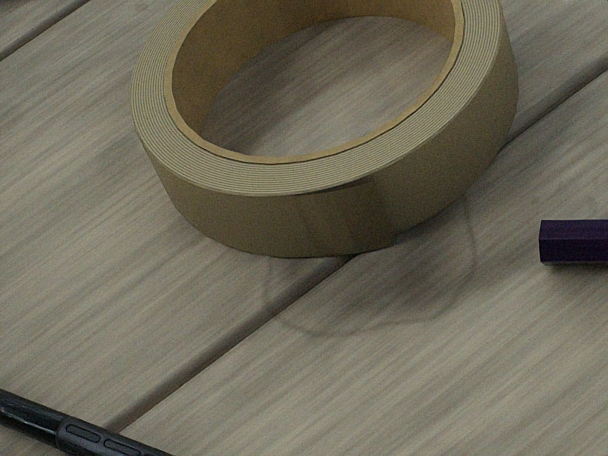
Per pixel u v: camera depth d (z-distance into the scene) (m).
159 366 0.366
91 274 0.391
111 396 0.364
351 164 0.360
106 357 0.372
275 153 0.403
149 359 0.368
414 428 0.339
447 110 0.364
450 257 0.367
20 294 0.392
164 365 0.366
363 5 0.427
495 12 0.382
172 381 0.363
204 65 0.415
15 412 0.357
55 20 0.466
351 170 0.358
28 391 0.371
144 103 0.391
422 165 0.363
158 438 0.353
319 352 0.358
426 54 0.414
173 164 0.374
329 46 0.426
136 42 0.447
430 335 0.354
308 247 0.373
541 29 0.411
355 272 0.371
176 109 0.386
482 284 0.360
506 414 0.335
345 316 0.363
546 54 0.404
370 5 0.426
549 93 0.395
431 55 0.414
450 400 0.341
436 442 0.335
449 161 0.368
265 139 0.408
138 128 0.385
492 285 0.359
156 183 0.407
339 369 0.354
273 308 0.371
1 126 0.437
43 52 0.454
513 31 0.413
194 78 0.410
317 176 0.360
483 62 0.372
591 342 0.342
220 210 0.371
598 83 0.393
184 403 0.358
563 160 0.379
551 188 0.374
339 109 0.408
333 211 0.362
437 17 0.412
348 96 0.411
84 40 0.453
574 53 0.402
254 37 0.426
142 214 0.400
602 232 0.347
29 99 0.442
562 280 0.355
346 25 0.430
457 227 0.373
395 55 0.417
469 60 0.373
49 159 0.423
